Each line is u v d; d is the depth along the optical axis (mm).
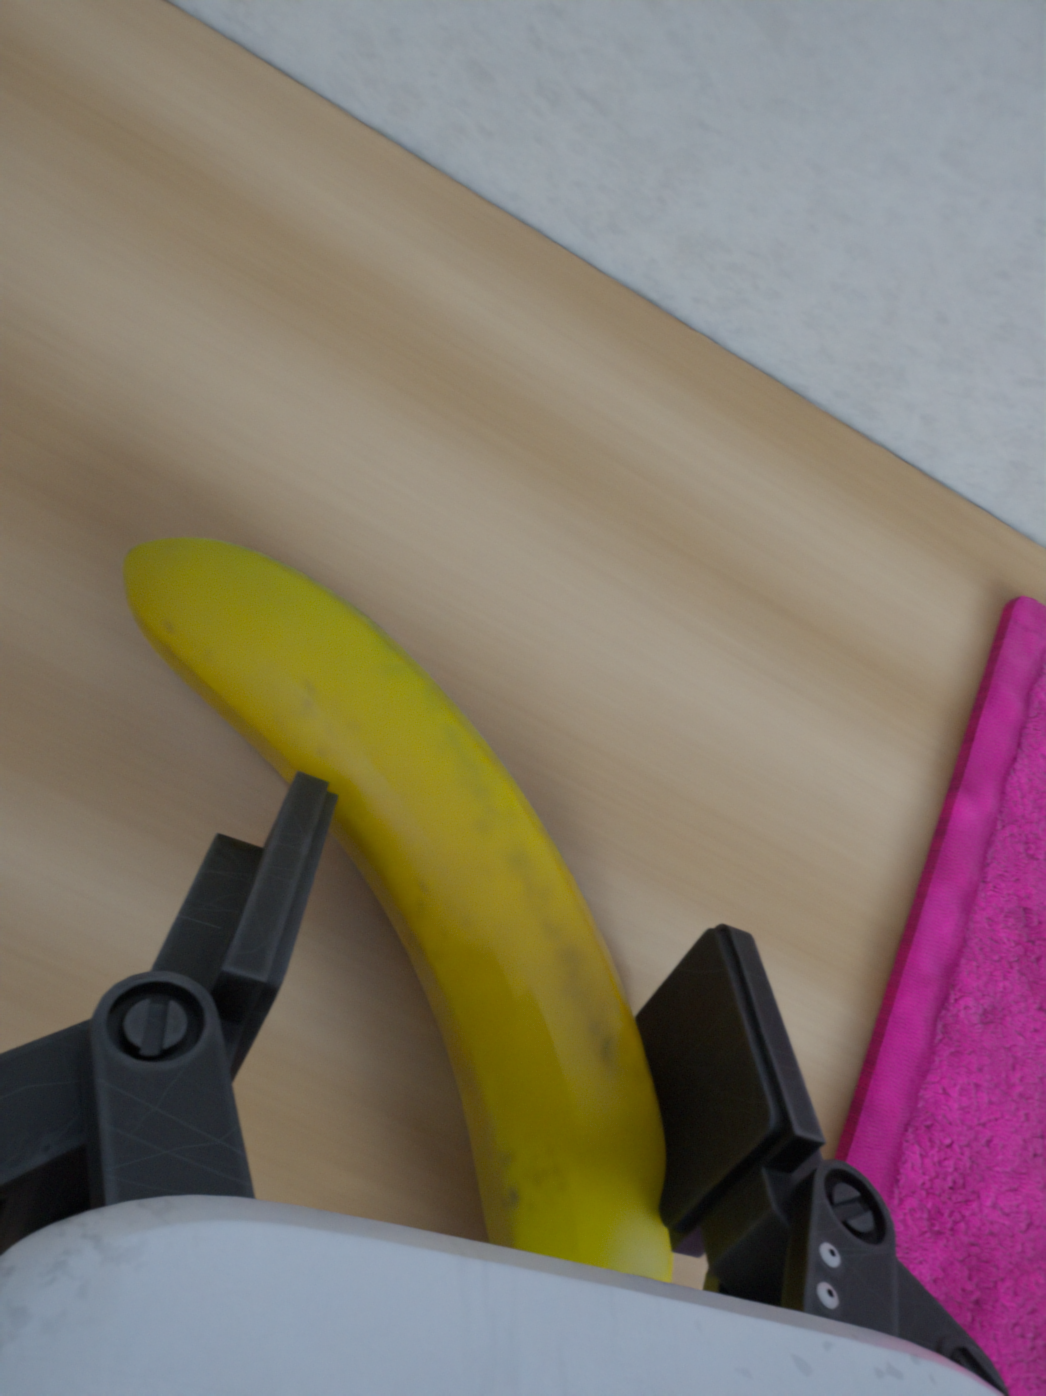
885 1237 104
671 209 177
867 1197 110
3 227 161
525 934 127
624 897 164
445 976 126
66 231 164
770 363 202
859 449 204
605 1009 129
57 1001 136
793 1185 111
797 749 181
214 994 90
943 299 168
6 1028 133
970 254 157
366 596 164
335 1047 145
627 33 149
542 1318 63
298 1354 54
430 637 165
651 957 163
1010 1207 166
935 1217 162
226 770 150
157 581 133
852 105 143
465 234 188
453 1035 128
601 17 148
